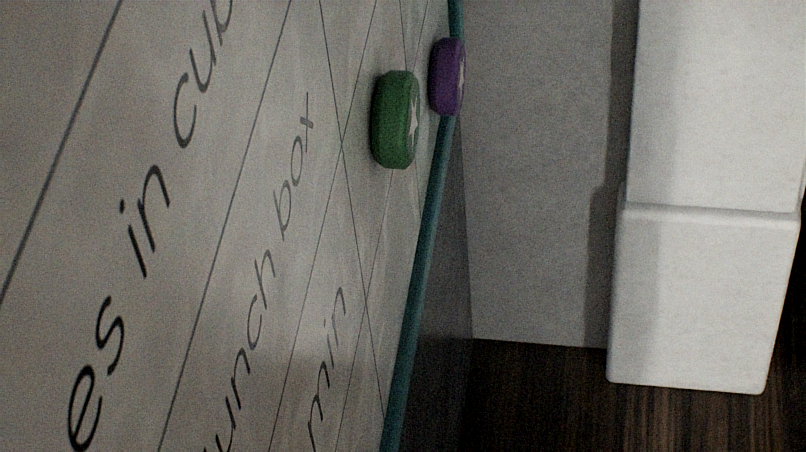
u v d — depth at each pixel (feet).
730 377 2.956
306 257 1.202
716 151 2.483
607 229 2.792
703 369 2.948
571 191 2.721
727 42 2.287
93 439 0.733
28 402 0.647
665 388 3.028
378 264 1.566
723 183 2.544
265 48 1.020
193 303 0.890
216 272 0.936
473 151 2.675
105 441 0.751
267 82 1.032
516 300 3.015
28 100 0.624
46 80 0.642
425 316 2.311
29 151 0.629
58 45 0.652
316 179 1.220
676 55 2.325
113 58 0.723
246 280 1.013
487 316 3.075
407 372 1.738
